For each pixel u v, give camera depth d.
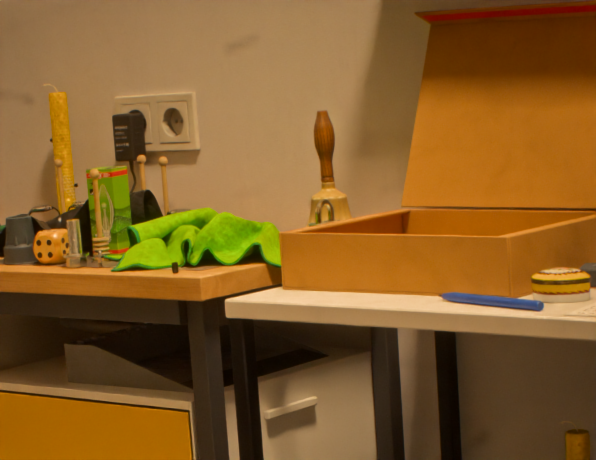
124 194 2.147
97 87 2.467
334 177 2.214
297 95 2.225
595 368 2.012
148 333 2.237
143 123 2.403
